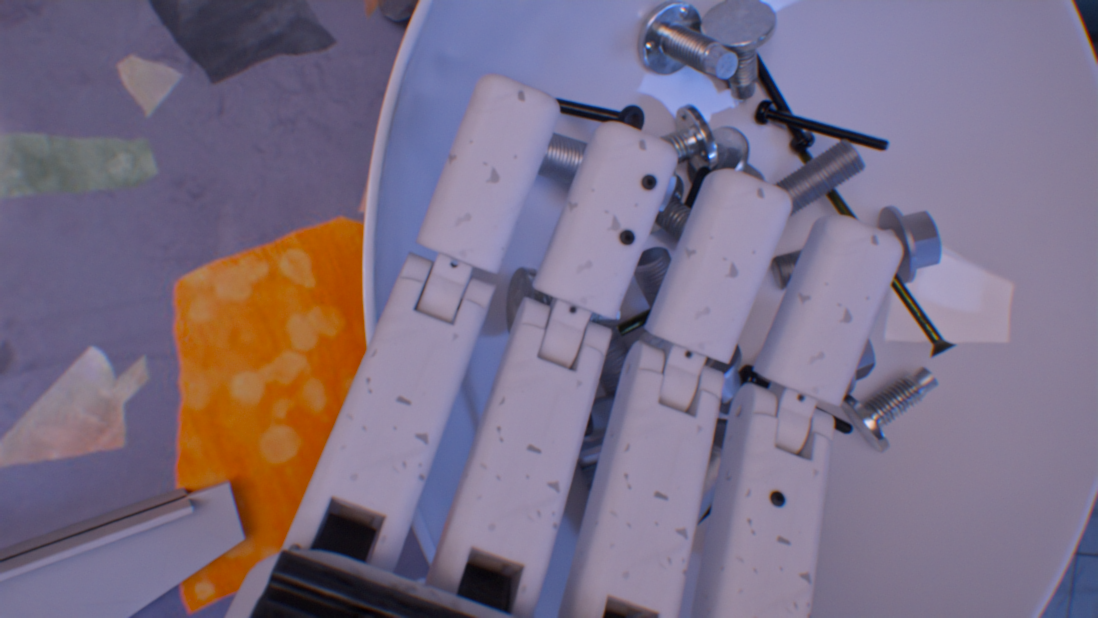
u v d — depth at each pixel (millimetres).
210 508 217
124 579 208
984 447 284
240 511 229
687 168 279
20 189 204
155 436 219
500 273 242
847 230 137
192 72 222
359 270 244
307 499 116
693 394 138
